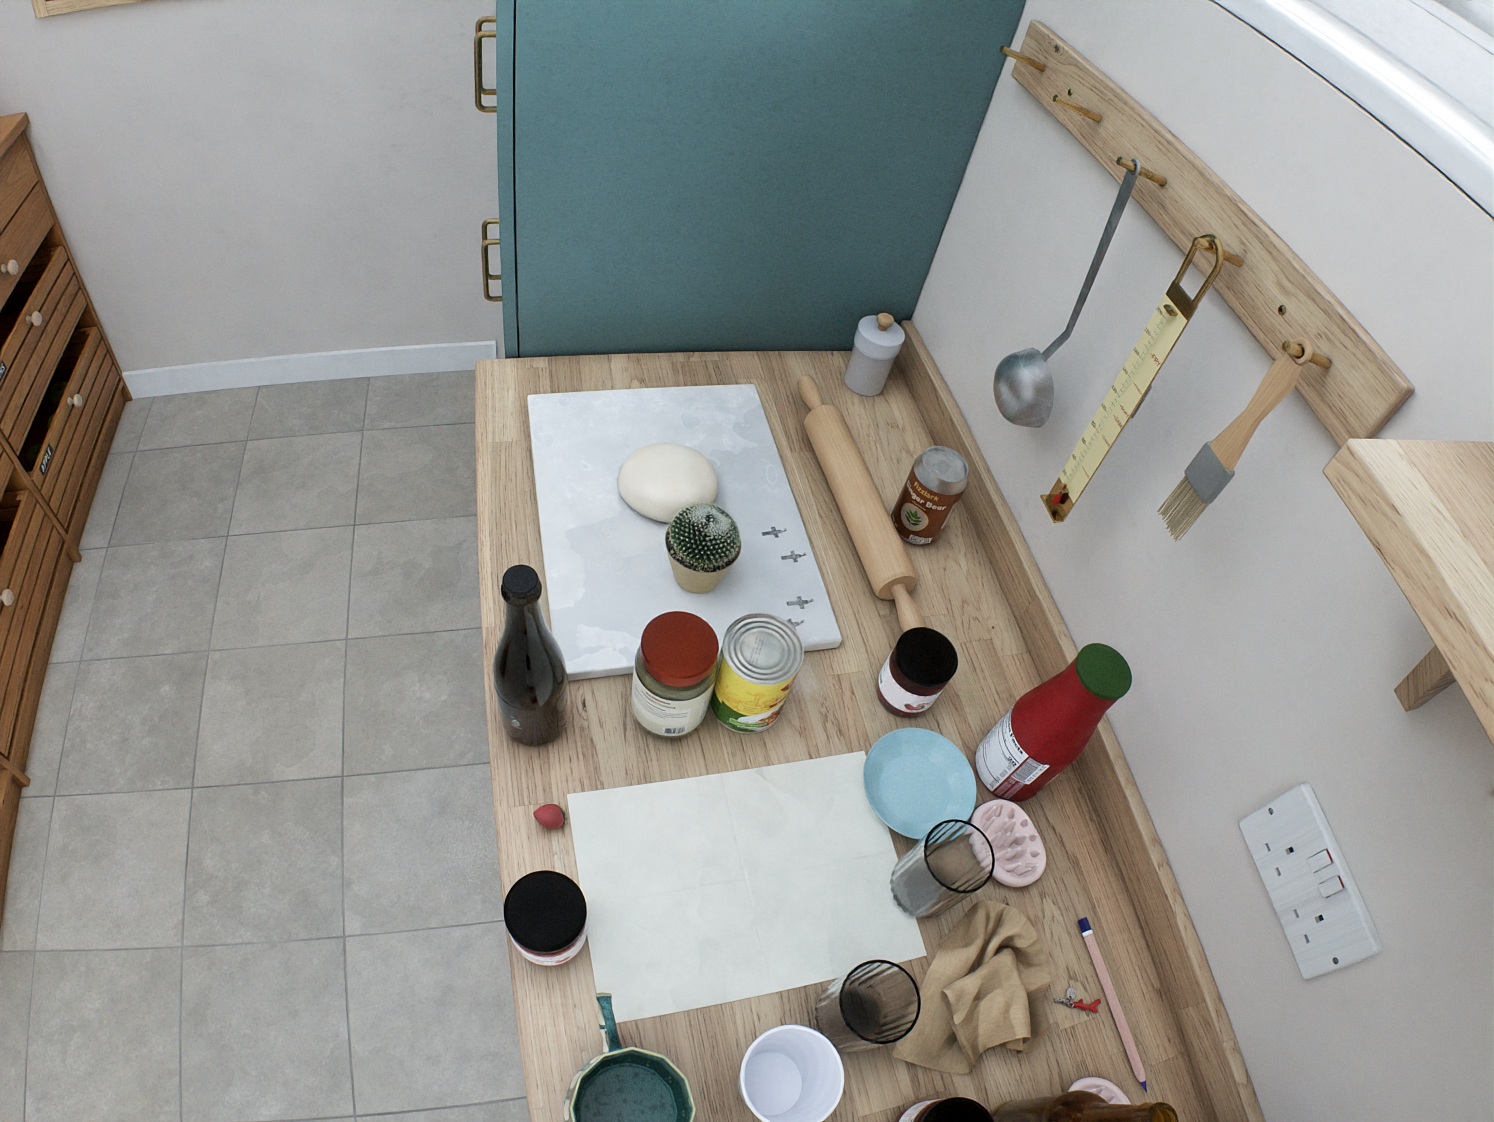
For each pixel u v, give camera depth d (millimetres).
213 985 1306
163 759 1532
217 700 1634
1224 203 593
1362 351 492
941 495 926
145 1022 1233
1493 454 372
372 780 1610
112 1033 1204
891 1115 629
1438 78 532
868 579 964
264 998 1317
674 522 840
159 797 1484
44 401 1878
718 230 1001
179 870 1412
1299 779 593
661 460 929
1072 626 890
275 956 1366
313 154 1712
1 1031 1140
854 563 974
